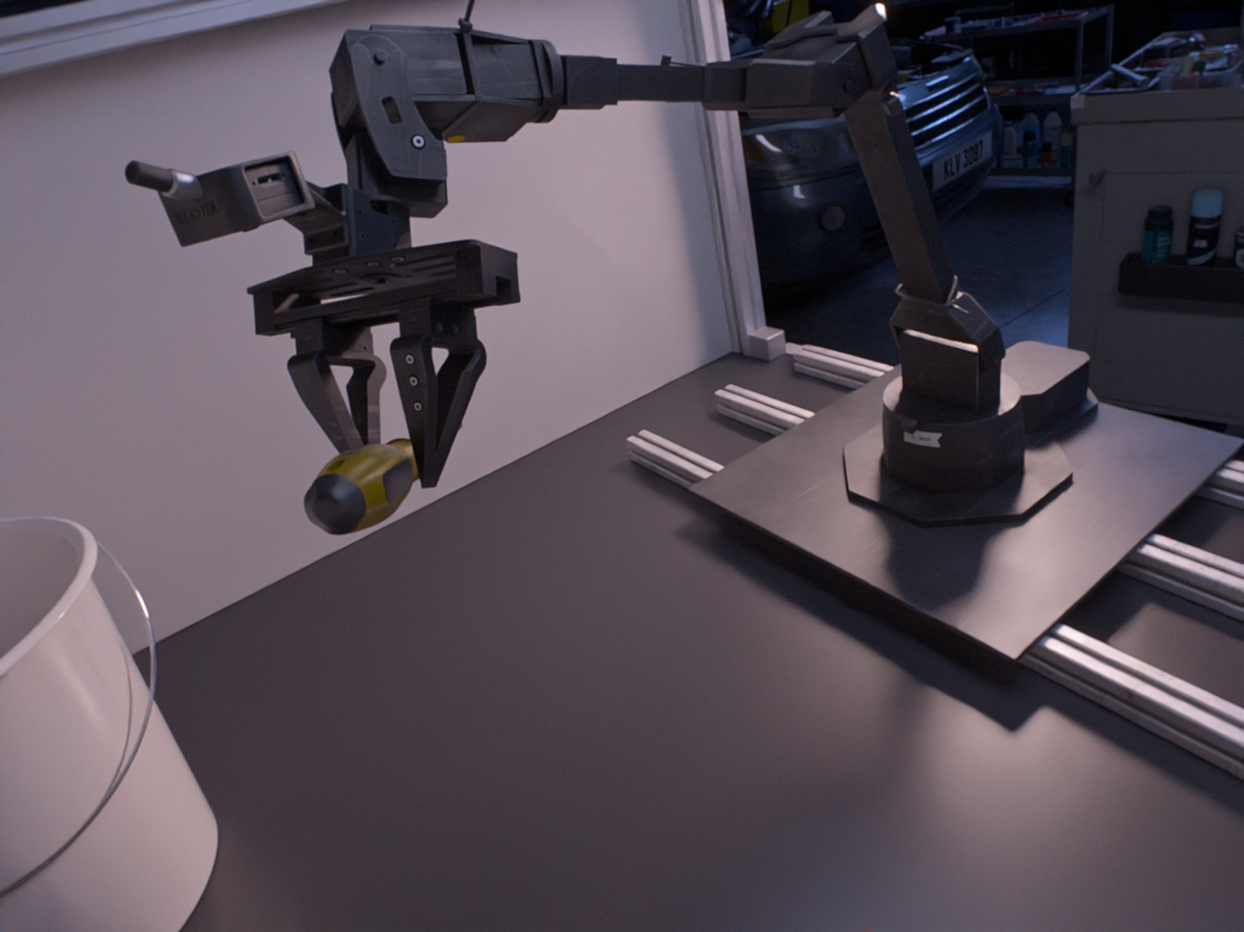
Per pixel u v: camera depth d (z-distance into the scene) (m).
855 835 0.543
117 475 0.826
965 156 3.228
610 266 1.096
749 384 1.157
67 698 0.492
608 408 1.163
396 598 0.880
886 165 0.640
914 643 0.680
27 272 0.733
